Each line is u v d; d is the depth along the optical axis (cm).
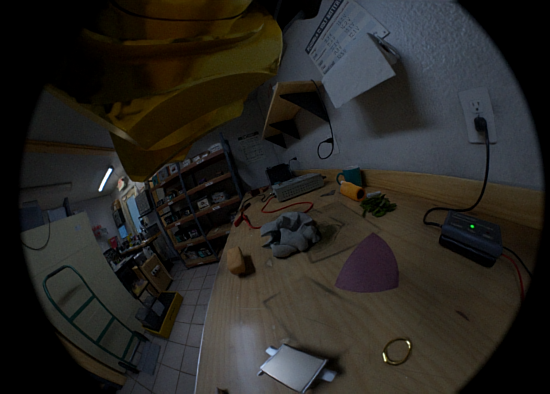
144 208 167.8
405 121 21.5
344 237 27.0
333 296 14.4
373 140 39.2
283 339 9.4
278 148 193.3
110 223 119.8
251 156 214.8
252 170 219.7
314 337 8.8
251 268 26.9
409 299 6.8
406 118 20.6
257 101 197.1
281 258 27.9
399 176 31.5
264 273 24.3
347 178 50.2
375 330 6.2
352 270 17.4
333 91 31.3
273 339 9.6
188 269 175.1
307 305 14.4
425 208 19.2
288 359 5.2
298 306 14.7
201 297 109.4
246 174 218.9
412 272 10.0
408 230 17.9
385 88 21.0
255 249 34.6
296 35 31.5
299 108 79.2
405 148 26.3
